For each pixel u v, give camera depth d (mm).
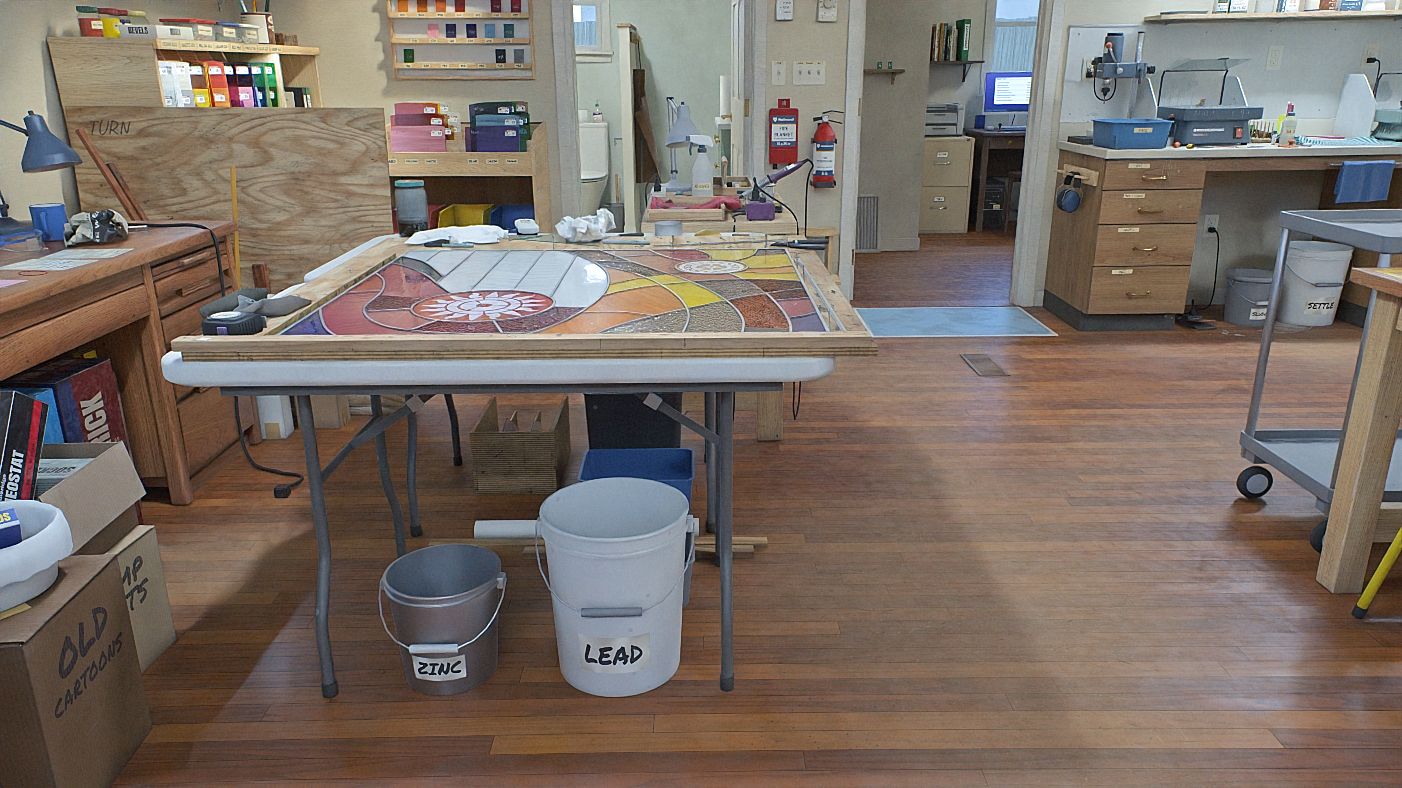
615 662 2009
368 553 2653
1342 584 2428
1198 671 2127
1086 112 5025
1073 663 2153
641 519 2206
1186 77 4980
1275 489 3030
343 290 2178
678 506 2119
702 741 1907
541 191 4810
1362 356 2432
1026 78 7766
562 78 4931
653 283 2262
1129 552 2641
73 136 3492
